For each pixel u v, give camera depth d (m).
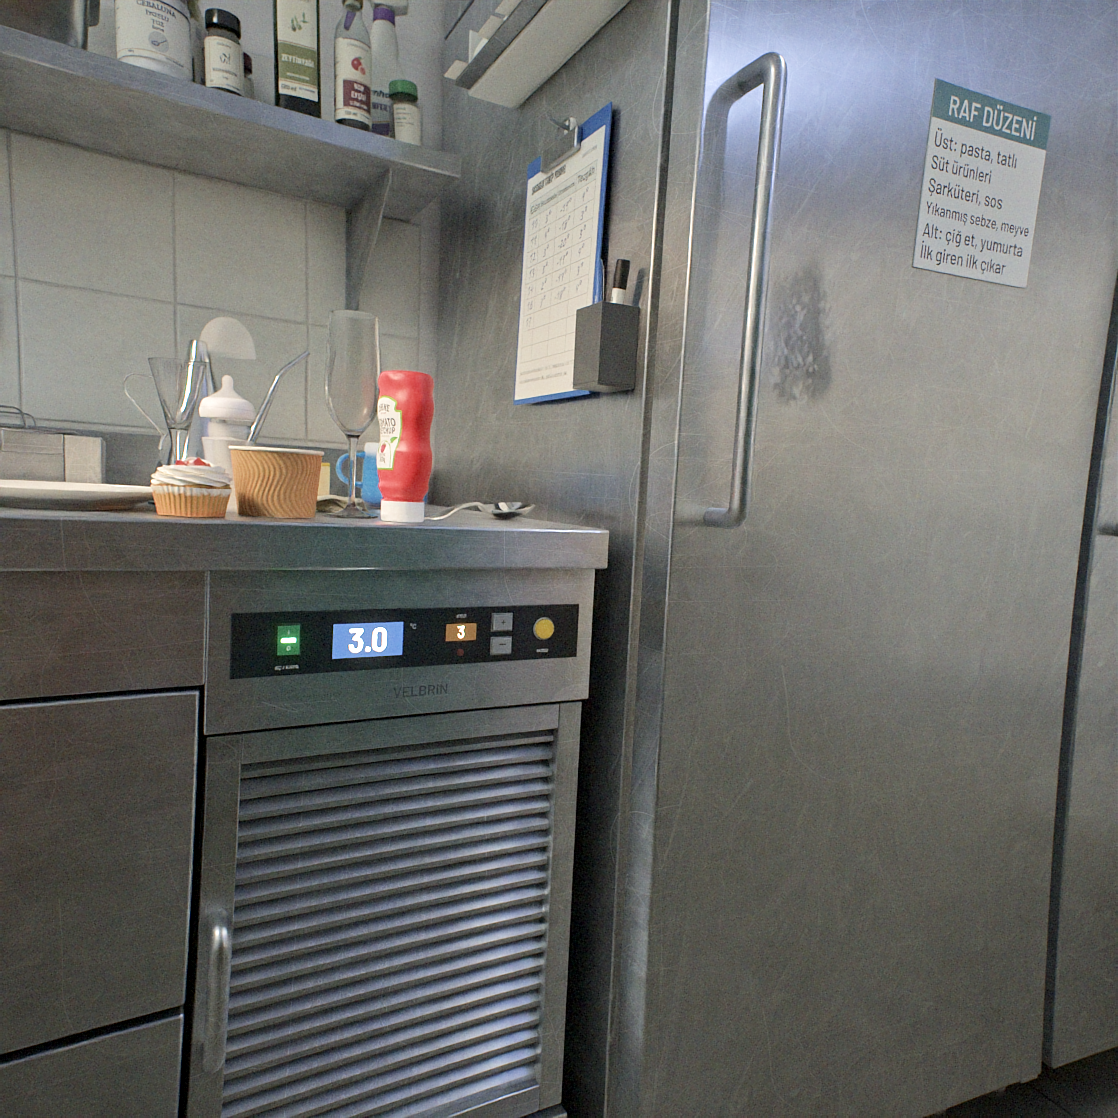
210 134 1.200
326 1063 0.893
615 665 0.983
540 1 0.982
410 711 0.870
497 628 0.898
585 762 1.047
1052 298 1.122
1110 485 1.221
